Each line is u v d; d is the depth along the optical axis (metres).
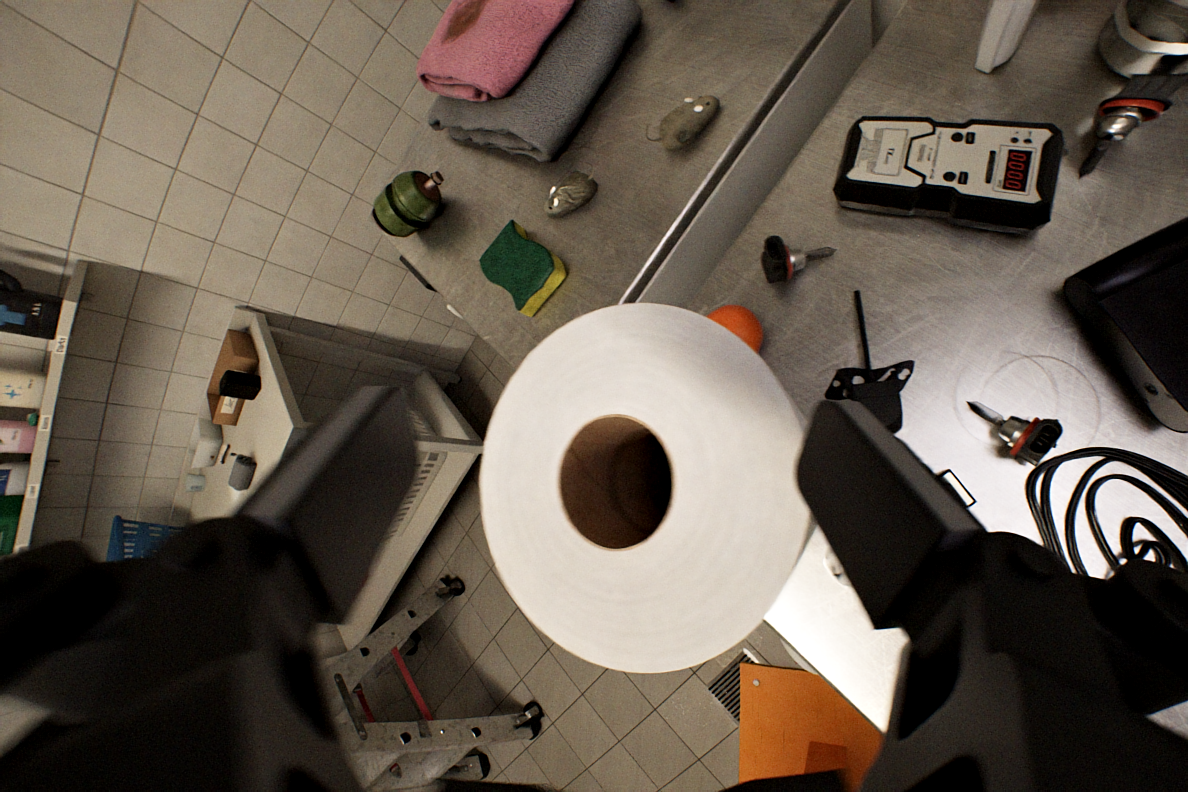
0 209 0.723
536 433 0.162
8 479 0.846
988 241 0.270
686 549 0.126
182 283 1.042
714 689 1.213
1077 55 0.247
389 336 1.648
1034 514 0.235
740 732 1.142
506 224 0.530
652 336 0.142
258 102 0.925
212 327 1.168
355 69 1.030
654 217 0.419
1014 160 0.241
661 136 0.411
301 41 0.905
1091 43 0.244
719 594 0.120
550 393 0.161
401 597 2.003
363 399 0.071
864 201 0.303
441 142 0.646
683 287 0.482
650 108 0.441
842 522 0.071
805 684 1.080
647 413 0.139
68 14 0.657
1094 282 0.211
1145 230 0.220
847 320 0.317
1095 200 0.235
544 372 0.164
